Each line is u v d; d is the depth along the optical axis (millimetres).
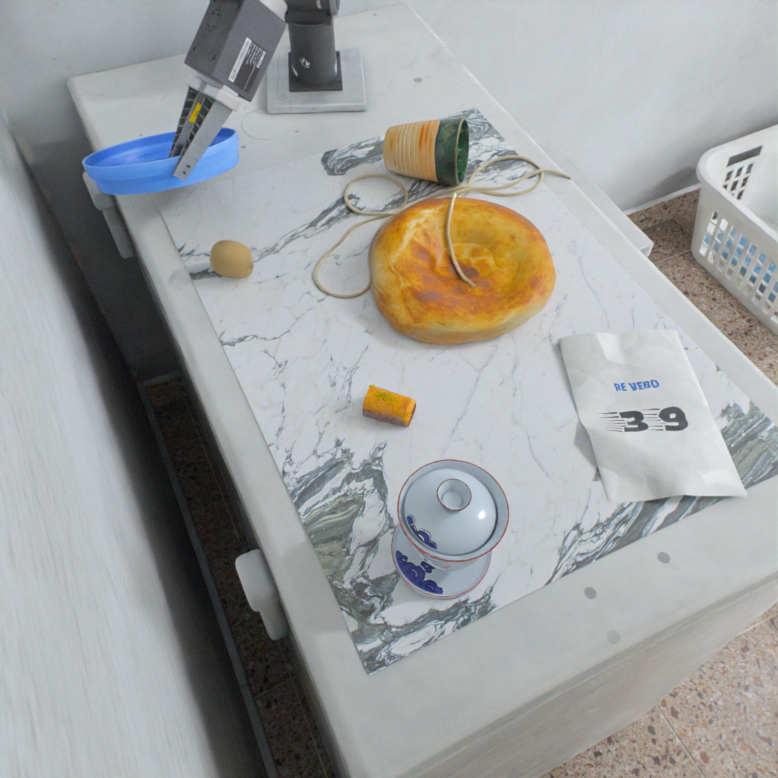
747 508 719
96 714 349
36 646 299
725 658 1484
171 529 1130
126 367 1622
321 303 865
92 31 1138
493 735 673
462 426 766
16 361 475
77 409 648
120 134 1042
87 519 498
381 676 622
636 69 1717
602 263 909
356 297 871
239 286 878
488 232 886
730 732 1409
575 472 736
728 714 1426
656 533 701
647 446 738
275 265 900
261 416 770
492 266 875
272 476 730
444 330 808
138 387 1727
